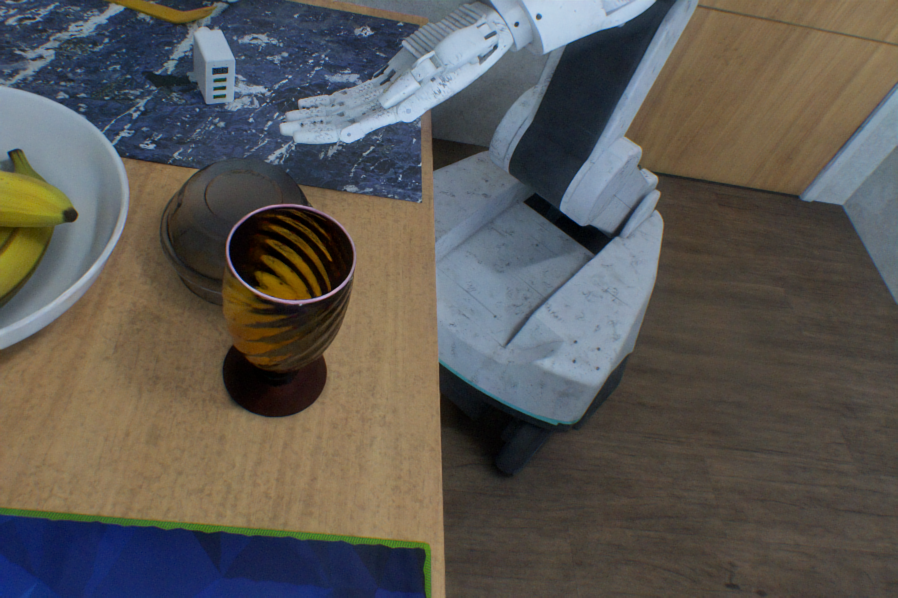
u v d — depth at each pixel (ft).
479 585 4.387
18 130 1.812
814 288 6.738
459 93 6.728
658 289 6.338
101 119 2.141
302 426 1.626
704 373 5.814
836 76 6.522
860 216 7.420
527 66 6.500
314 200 2.096
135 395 1.598
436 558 1.491
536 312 4.250
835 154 7.200
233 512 1.473
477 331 4.306
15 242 1.582
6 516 1.385
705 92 6.673
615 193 4.028
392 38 2.723
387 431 1.658
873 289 6.890
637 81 3.359
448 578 4.379
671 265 6.571
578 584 4.506
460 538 4.554
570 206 3.825
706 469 5.230
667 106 6.796
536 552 4.589
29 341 1.635
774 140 7.072
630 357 5.776
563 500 4.857
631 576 4.604
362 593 1.417
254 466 1.545
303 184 2.124
